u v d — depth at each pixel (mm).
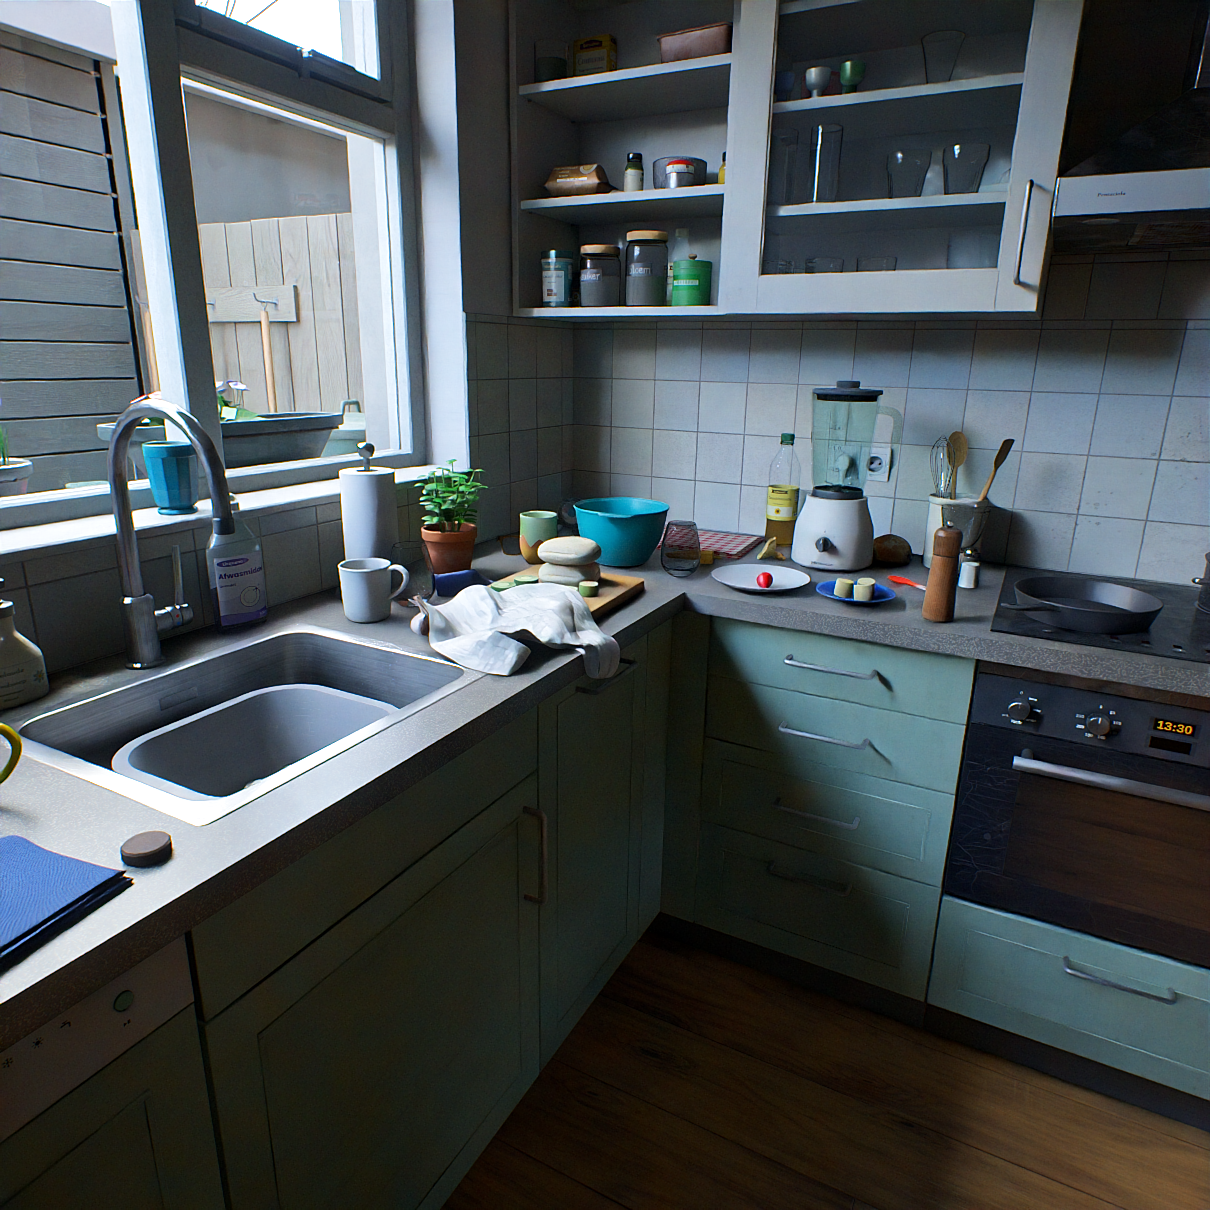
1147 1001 1457
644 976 1885
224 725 1209
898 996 1754
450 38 1722
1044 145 1432
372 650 1310
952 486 1887
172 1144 785
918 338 1891
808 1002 1818
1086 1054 1531
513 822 1260
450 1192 1260
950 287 1552
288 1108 918
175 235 1377
